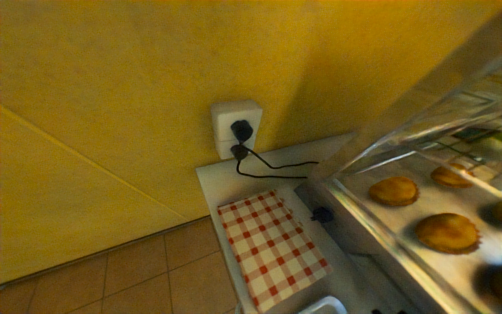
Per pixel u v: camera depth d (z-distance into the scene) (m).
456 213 0.237
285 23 0.200
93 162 0.288
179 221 0.931
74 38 0.147
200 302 0.801
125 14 0.146
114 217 0.543
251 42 0.205
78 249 0.714
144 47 0.171
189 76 0.215
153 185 0.444
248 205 0.335
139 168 0.354
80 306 0.761
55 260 0.737
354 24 0.234
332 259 0.296
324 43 0.244
